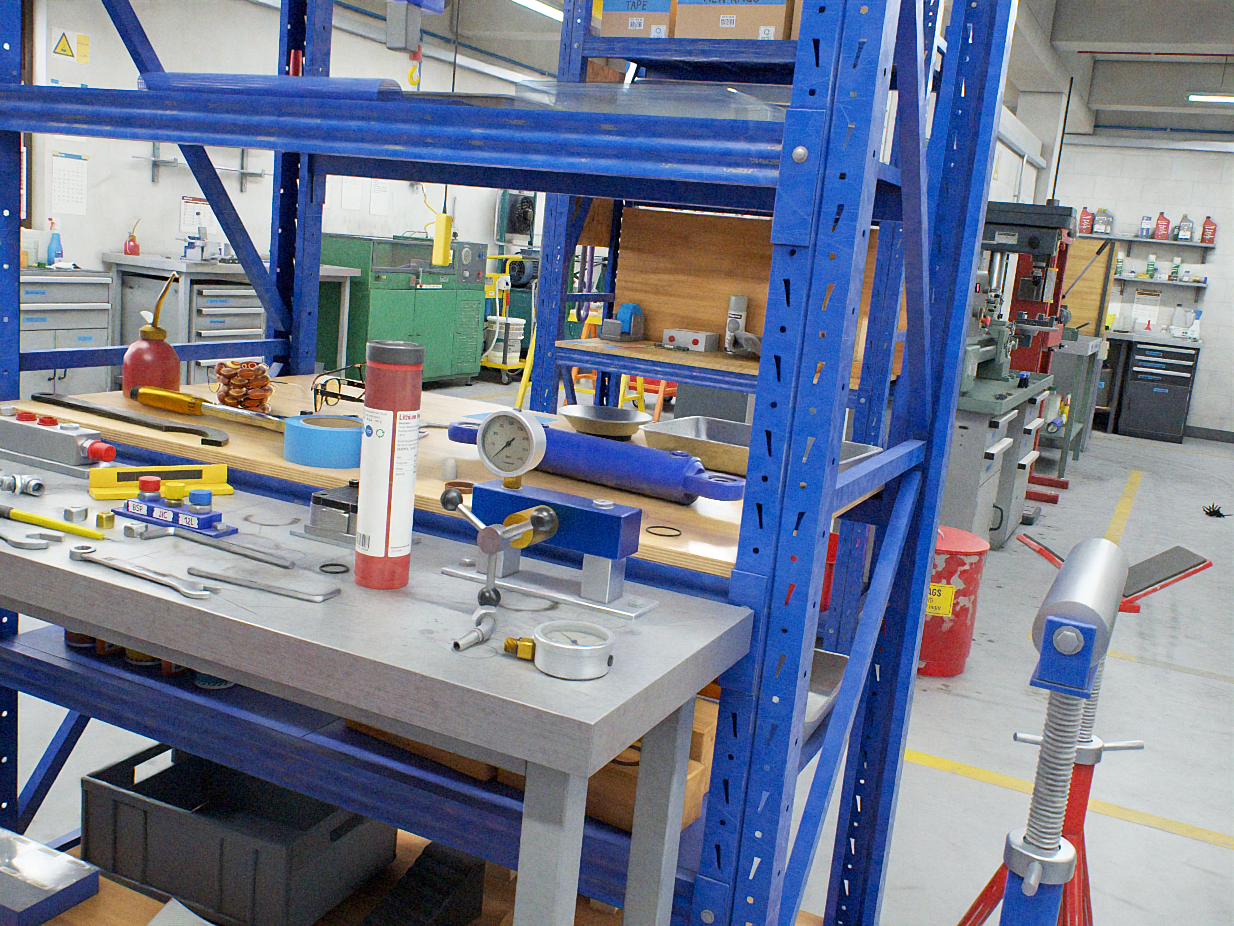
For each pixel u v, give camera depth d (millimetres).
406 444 1131
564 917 999
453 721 941
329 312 8079
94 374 6306
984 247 6098
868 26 1096
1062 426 8147
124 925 1544
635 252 4342
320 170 2205
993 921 2323
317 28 2169
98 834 1873
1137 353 10050
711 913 1277
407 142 1337
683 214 4242
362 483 1140
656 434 1743
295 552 1247
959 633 3668
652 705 989
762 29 3644
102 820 1865
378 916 1812
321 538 1294
